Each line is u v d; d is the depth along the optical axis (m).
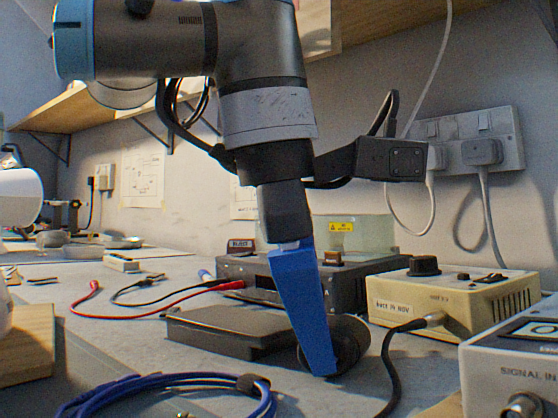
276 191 0.279
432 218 0.546
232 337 0.292
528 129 0.537
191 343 0.307
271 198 0.273
